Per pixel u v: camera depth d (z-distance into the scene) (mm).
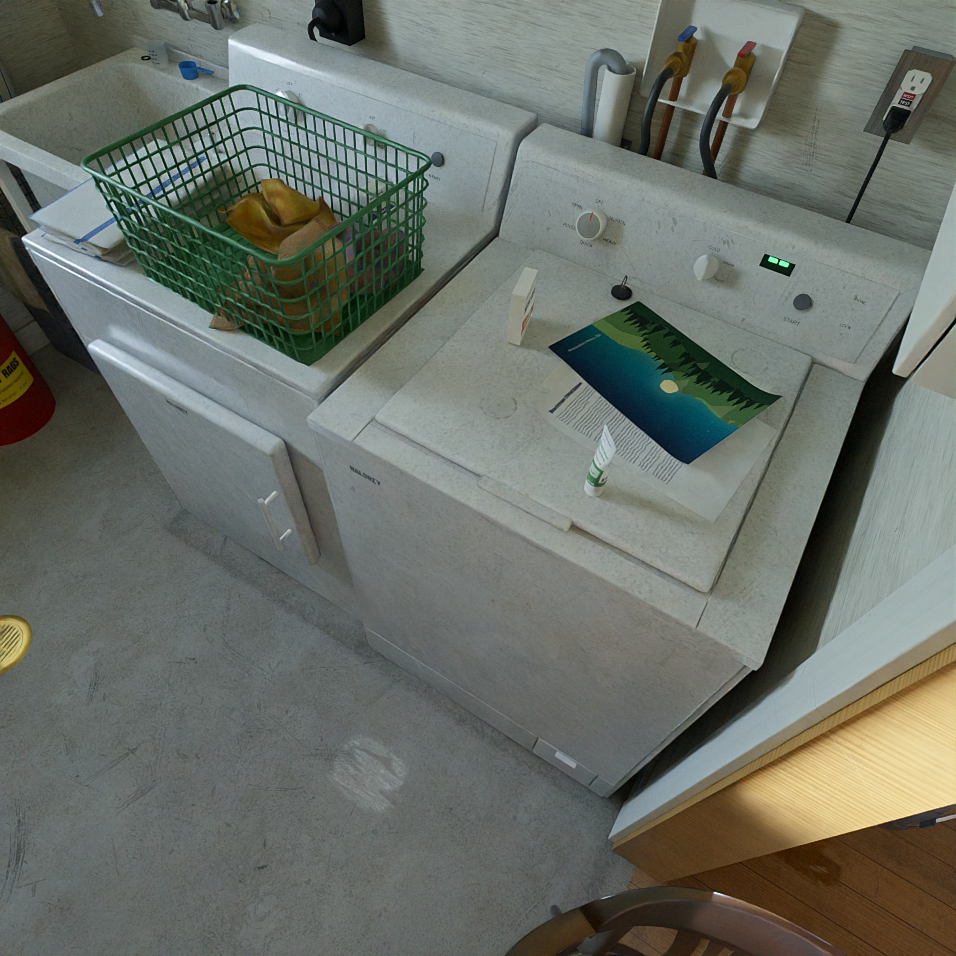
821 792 723
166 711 1584
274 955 1314
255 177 1310
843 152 1082
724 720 1047
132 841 1421
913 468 779
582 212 1107
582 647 984
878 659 555
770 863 1443
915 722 546
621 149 1122
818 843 1470
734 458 908
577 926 748
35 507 1907
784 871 1435
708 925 740
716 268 1050
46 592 1753
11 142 1464
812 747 666
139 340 1198
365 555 1215
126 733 1551
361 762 1533
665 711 983
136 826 1438
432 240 1209
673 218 1060
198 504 1774
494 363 1002
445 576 1079
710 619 783
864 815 707
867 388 1310
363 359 1051
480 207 1234
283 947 1322
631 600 812
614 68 1133
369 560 1222
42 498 1926
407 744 1561
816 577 951
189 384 1215
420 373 984
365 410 957
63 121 1667
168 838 1427
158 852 1411
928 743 557
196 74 1670
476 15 1249
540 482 873
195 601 1754
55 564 1802
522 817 1478
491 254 1190
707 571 803
